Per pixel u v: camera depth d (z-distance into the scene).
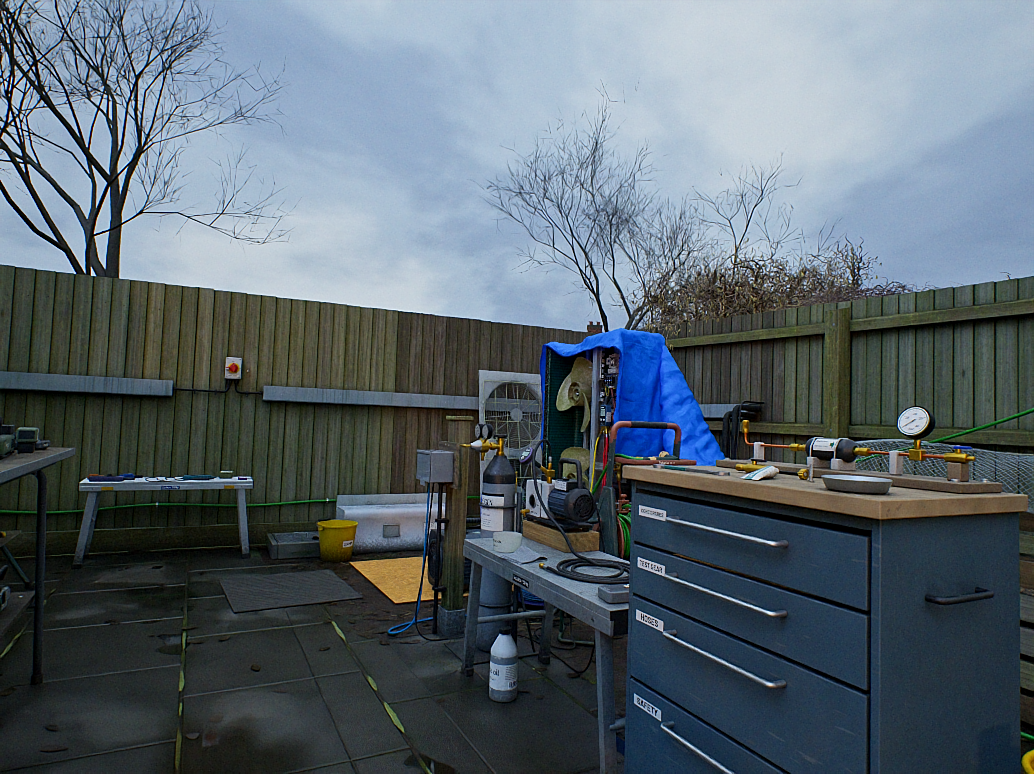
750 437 4.657
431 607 3.203
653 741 1.395
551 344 4.777
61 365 4.052
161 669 2.326
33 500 3.968
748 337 4.662
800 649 1.077
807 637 1.066
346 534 4.085
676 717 1.335
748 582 1.184
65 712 1.979
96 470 4.119
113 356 4.182
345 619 2.966
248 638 2.675
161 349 4.312
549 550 2.258
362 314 4.933
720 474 1.315
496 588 2.588
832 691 1.021
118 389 4.127
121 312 4.207
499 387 5.440
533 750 1.849
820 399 4.149
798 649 1.081
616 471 4.057
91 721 1.929
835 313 3.923
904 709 0.982
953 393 3.429
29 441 1.998
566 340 5.765
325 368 4.791
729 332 4.894
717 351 4.998
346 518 4.341
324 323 4.799
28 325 3.979
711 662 1.255
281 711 2.034
